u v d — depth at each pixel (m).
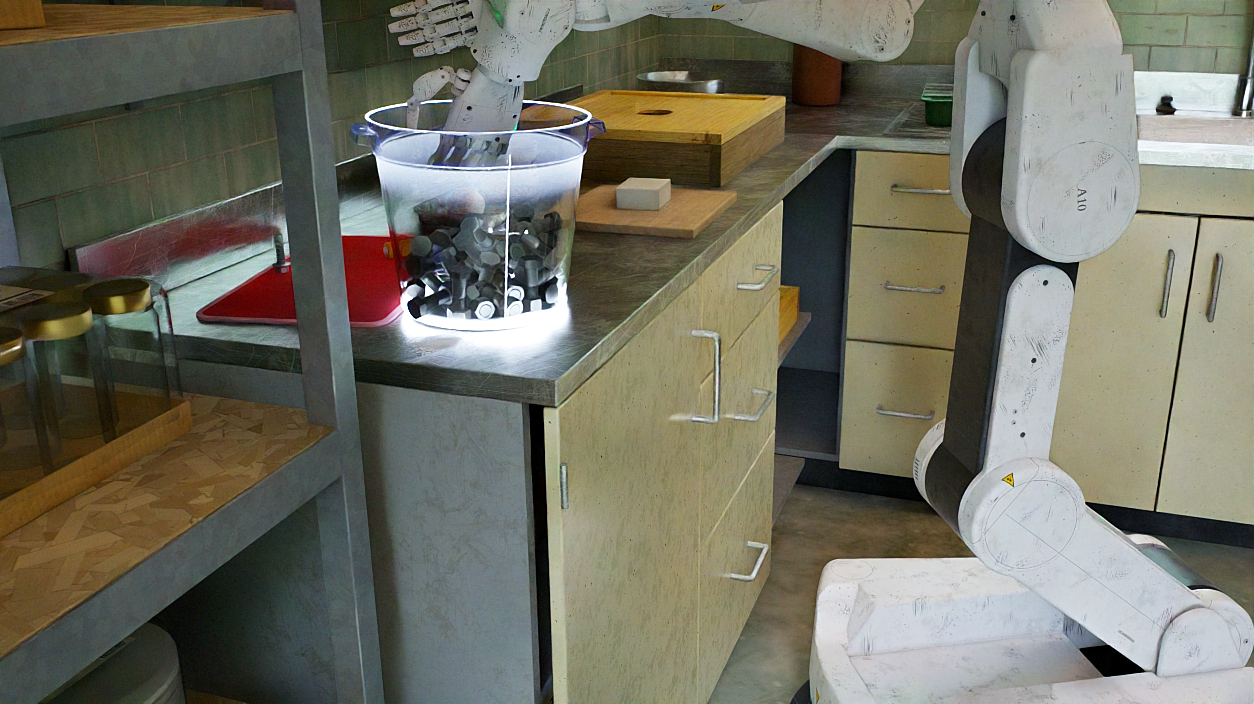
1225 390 2.515
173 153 1.535
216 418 1.181
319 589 1.417
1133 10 2.899
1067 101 1.338
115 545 0.939
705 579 1.902
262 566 1.437
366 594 1.240
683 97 2.564
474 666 1.375
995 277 1.467
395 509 1.340
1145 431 2.598
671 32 3.299
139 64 0.857
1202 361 2.512
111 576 0.894
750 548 2.204
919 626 1.799
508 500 1.283
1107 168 1.374
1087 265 2.528
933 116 2.679
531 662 1.344
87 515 0.988
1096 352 2.579
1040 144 1.349
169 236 1.520
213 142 1.606
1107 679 1.601
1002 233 1.446
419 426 1.292
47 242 1.357
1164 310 2.465
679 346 1.623
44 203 1.347
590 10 1.268
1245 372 2.490
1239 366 2.490
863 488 2.964
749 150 2.272
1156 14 2.885
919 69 3.094
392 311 1.424
